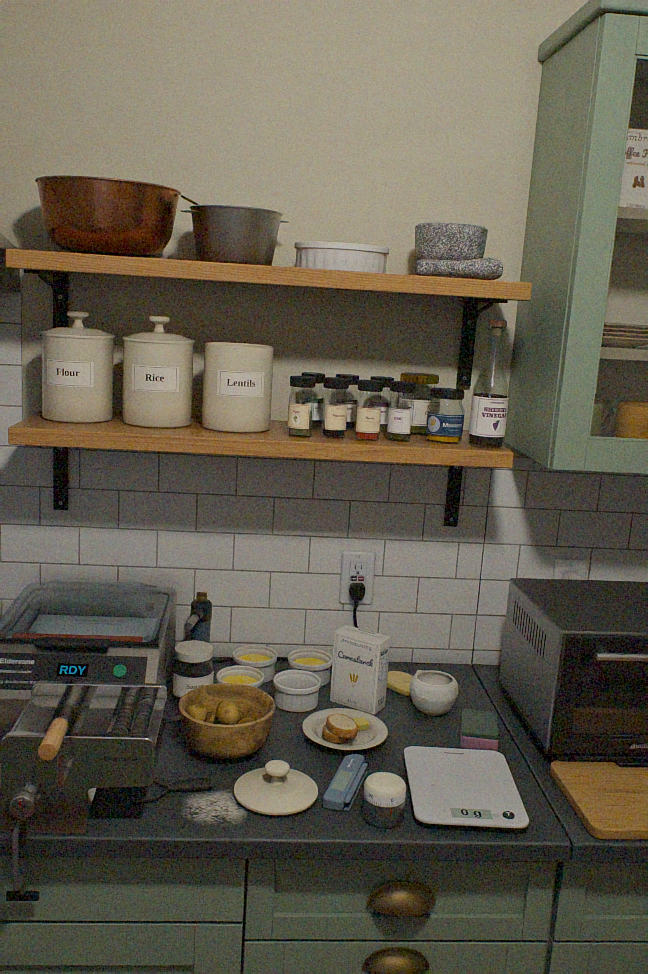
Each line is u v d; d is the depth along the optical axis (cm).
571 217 146.4
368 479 179.8
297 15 161.4
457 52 164.6
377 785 128.8
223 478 177.7
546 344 156.2
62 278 166.7
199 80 162.5
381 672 163.6
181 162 165.3
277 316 172.5
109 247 147.5
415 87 165.4
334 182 168.0
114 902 128.8
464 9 163.1
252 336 173.0
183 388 158.0
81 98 161.8
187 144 164.7
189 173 165.8
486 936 134.5
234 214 148.6
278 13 161.1
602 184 141.3
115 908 129.0
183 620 183.4
